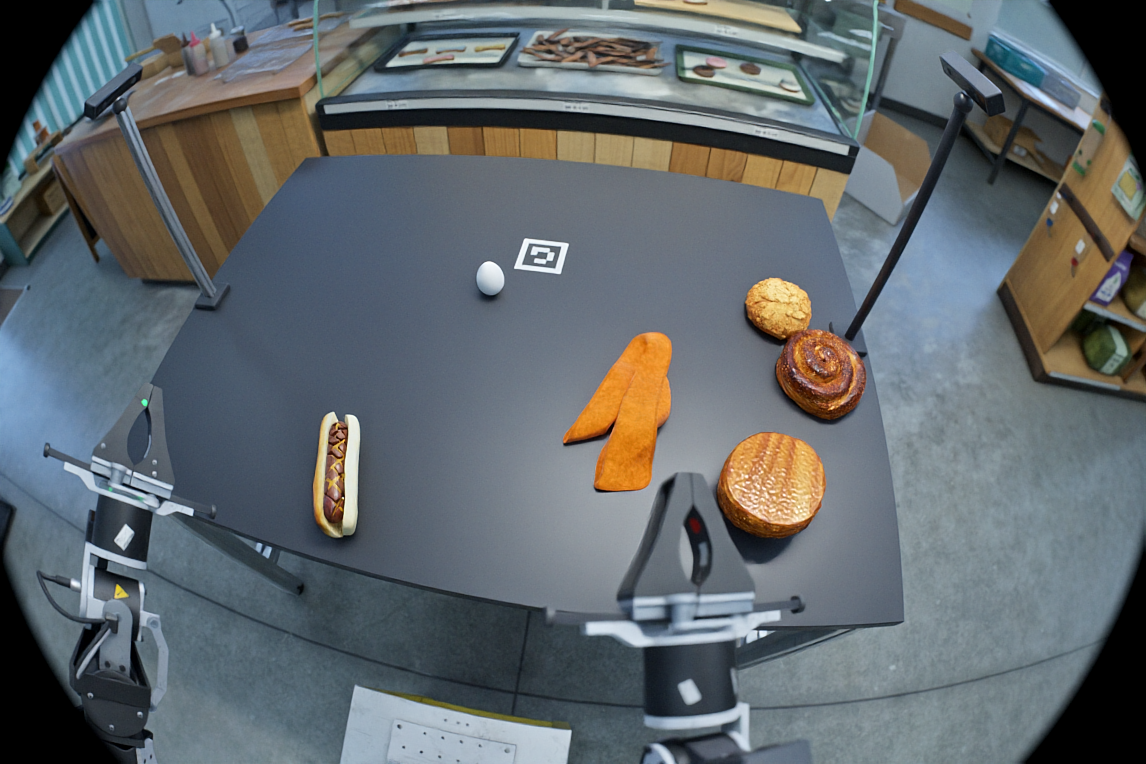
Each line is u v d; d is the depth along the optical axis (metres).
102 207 1.499
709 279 0.881
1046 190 2.864
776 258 0.922
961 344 1.807
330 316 0.822
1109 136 1.065
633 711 1.095
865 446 0.692
